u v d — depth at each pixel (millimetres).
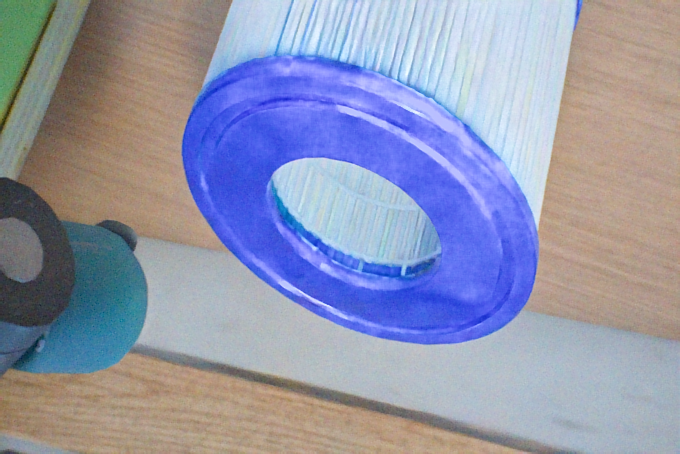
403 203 294
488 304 268
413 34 223
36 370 153
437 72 221
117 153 453
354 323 300
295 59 220
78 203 505
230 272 491
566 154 346
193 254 502
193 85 391
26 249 144
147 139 434
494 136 226
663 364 414
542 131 249
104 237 159
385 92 214
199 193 273
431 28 227
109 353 158
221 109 238
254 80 225
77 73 414
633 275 387
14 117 338
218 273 492
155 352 480
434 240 276
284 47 225
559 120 334
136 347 484
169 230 493
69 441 461
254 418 441
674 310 395
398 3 229
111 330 156
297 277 291
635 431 404
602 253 383
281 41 227
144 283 163
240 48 237
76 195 499
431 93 219
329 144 234
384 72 218
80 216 515
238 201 269
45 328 142
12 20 346
